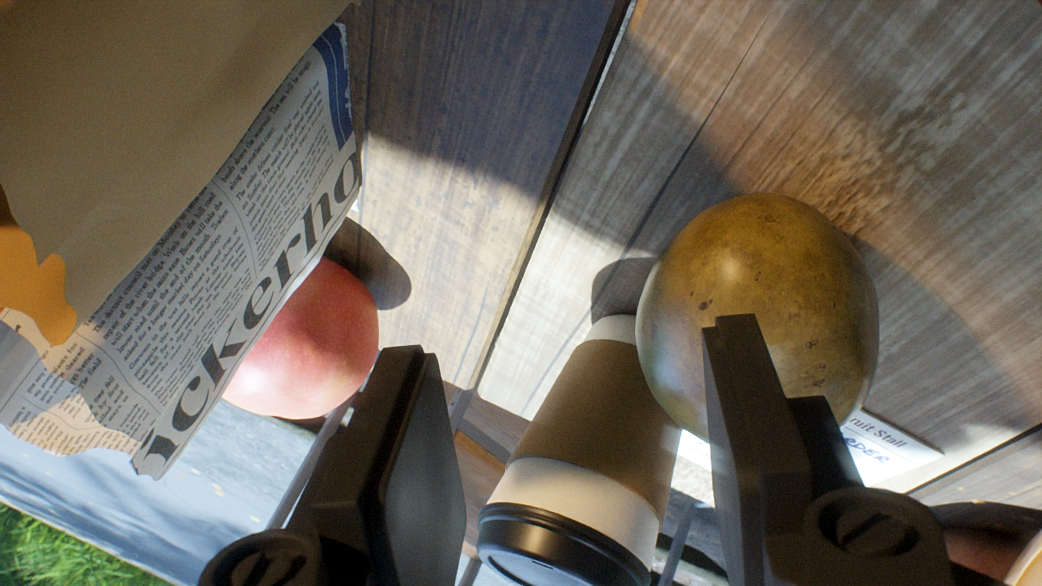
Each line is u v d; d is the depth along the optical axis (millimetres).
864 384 266
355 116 346
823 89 255
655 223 330
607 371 359
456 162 345
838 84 252
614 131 300
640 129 295
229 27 209
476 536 1965
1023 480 369
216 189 276
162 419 297
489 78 302
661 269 271
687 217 320
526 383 471
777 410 104
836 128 264
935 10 224
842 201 286
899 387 352
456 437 1576
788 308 247
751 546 99
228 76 222
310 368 404
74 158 176
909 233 286
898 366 342
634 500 334
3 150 158
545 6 269
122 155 191
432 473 125
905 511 91
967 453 370
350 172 365
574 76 287
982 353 318
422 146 345
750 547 99
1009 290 289
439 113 326
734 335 122
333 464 106
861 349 258
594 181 324
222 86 220
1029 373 317
